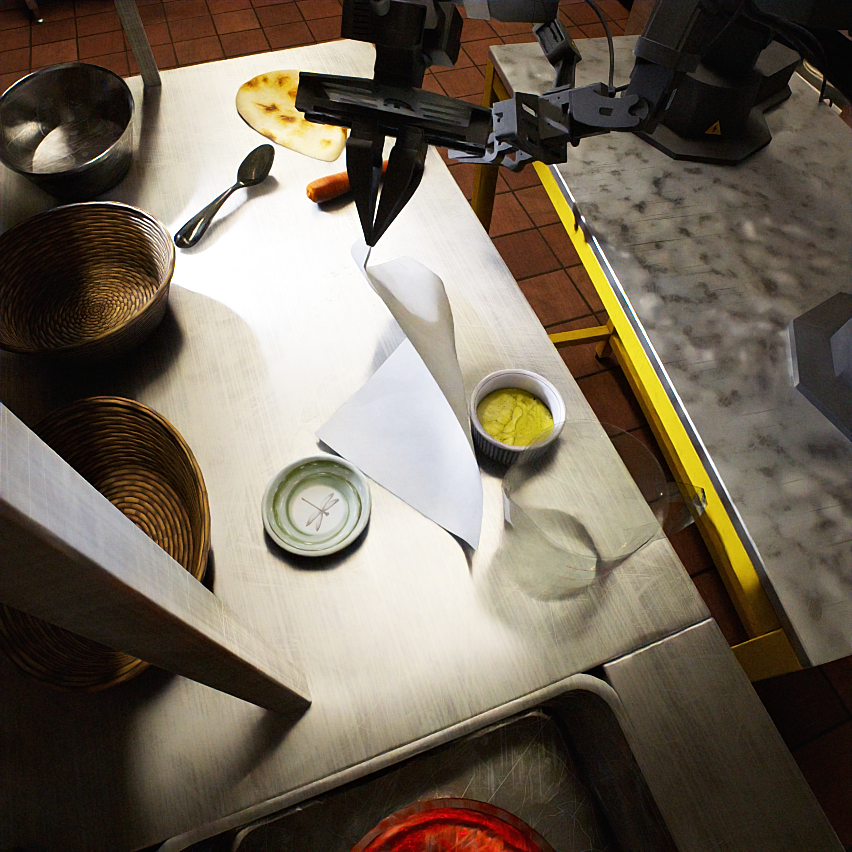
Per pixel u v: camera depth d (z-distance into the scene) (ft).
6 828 1.322
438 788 1.910
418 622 1.600
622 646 1.584
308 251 2.296
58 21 8.810
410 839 1.750
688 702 1.515
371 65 2.990
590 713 1.678
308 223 2.376
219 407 1.924
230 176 2.512
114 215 2.109
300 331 2.094
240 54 8.398
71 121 2.663
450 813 1.742
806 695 4.255
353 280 2.225
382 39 1.157
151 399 1.932
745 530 1.684
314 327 2.105
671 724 1.488
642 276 2.178
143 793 1.373
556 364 2.056
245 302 2.154
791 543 1.664
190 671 0.804
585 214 2.341
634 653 1.576
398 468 1.829
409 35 1.155
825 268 2.238
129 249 2.177
